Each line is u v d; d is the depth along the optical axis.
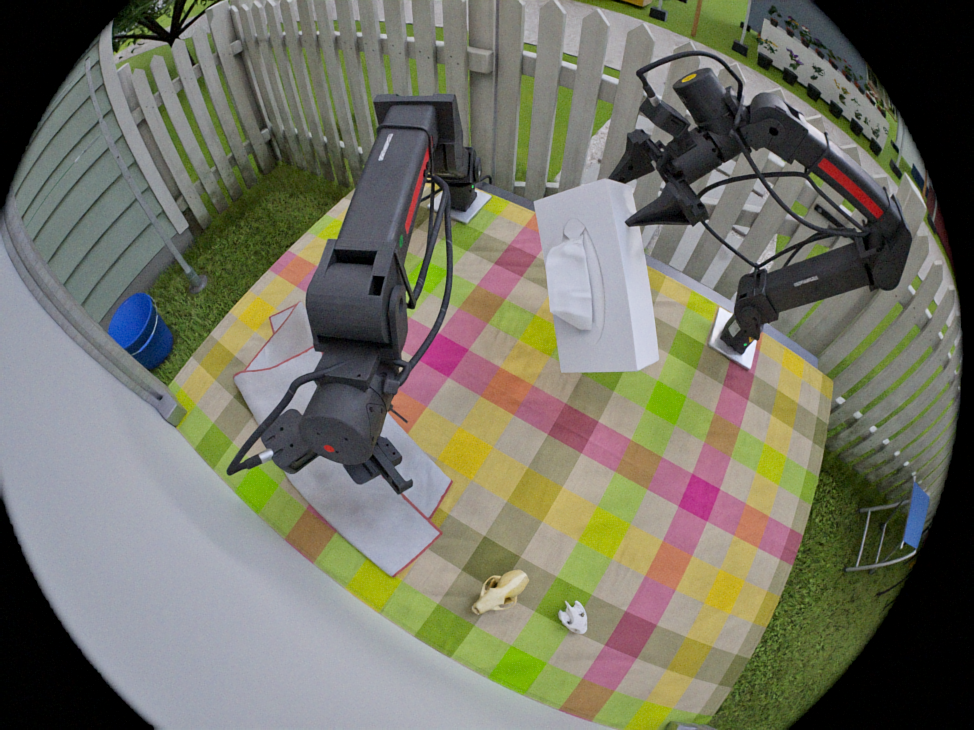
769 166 0.813
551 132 1.156
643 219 0.480
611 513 0.551
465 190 0.772
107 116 0.977
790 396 0.623
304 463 0.380
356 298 0.307
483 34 0.973
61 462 0.160
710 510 0.542
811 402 0.615
